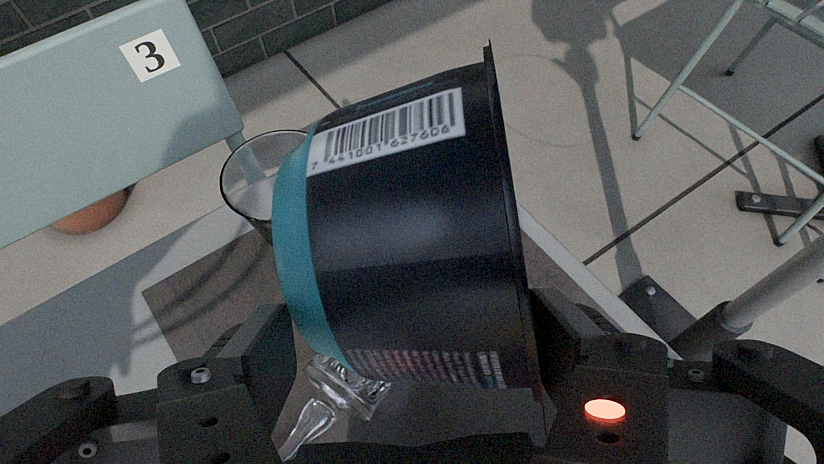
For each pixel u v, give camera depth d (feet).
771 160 4.239
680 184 4.155
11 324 1.131
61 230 4.059
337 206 0.388
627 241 3.918
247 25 4.659
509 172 0.330
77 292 1.164
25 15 3.588
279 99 4.794
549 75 4.810
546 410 0.996
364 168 0.388
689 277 3.752
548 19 5.201
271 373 0.379
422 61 4.964
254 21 4.670
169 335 1.101
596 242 3.924
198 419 0.217
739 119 4.467
